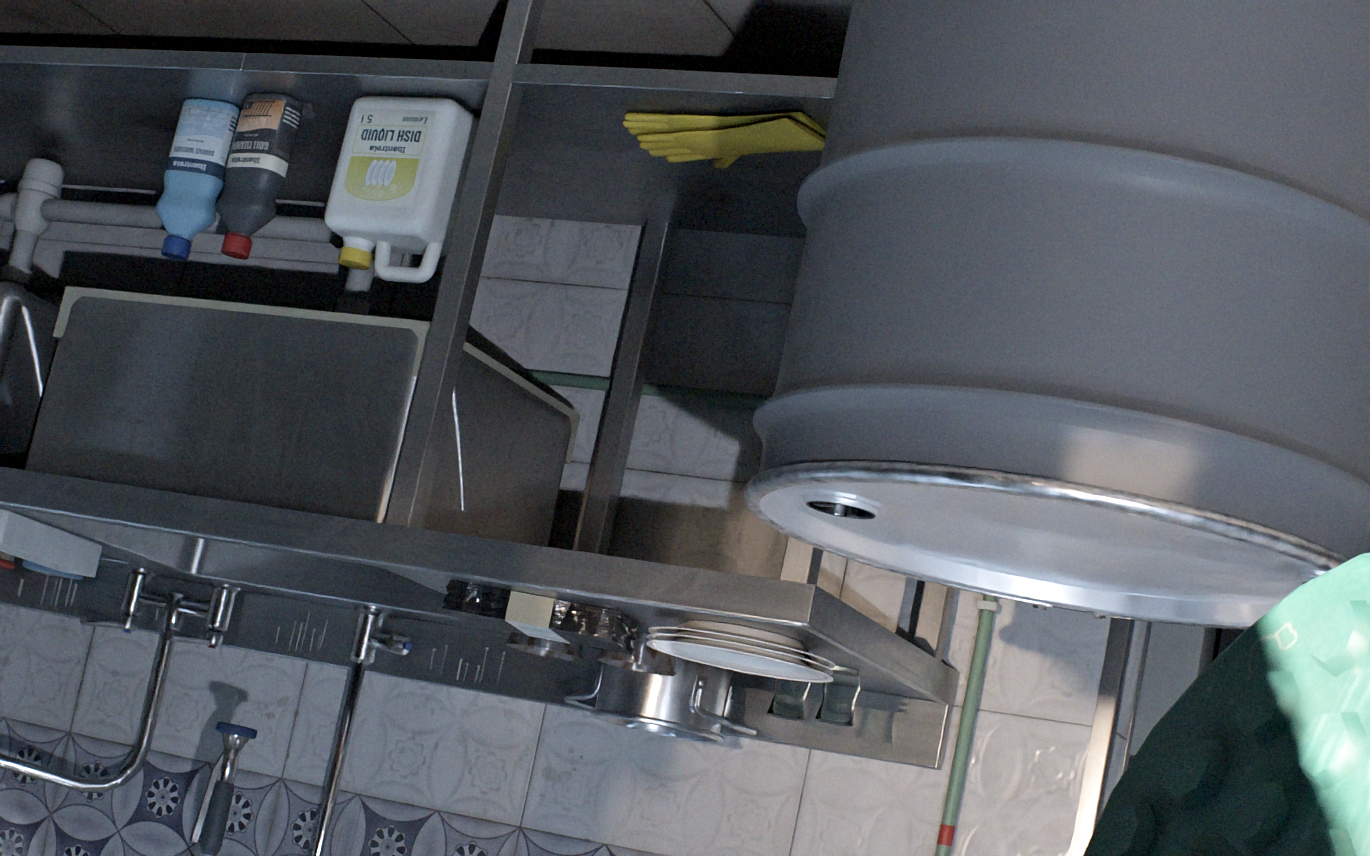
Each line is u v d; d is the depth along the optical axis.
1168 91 2.042
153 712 3.871
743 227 3.719
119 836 3.917
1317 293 2.045
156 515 3.235
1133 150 2.015
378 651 3.798
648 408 3.773
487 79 3.264
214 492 3.282
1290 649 0.088
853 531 2.480
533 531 3.553
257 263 4.136
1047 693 3.406
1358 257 2.080
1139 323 1.996
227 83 3.504
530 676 3.686
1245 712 0.088
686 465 3.721
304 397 3.270
